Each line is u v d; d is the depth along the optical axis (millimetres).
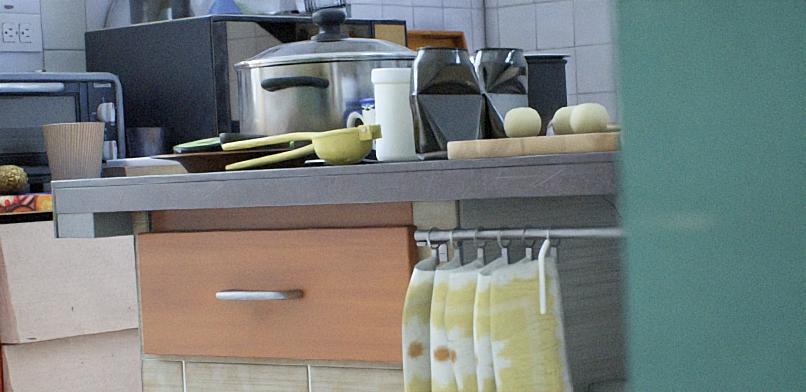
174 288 2259
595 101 4546
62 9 3730
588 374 2184
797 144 492
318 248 2112
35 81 3323
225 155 2189
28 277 3016
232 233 2194
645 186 522
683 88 513
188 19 3459
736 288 506
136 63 3554
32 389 3021
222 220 2230
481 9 4735
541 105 2496
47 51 3699
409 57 2443
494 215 2059
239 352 2197
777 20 494
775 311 499
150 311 2287
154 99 3527
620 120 526
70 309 3064
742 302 505
